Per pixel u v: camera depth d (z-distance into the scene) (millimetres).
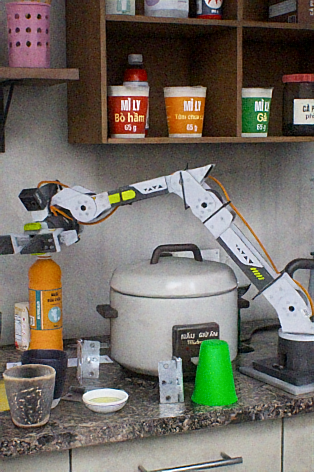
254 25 1775
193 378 1627
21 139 1879
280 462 1568
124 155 1973
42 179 1907
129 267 1670
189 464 1496
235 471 1534
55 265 1798
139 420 1410
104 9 1649
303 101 1906
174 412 1449
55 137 1907
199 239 2072
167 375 1494
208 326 1583
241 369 1683
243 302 1724
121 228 1992
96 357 1646
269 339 1956
